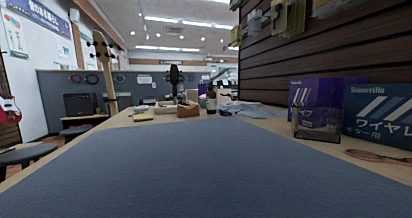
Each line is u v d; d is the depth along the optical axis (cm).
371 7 40.0
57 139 254.7
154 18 540.8
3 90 180.5
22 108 224.2
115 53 719.1
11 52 212.5
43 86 258.9
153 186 16.6
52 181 17.9
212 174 18.6
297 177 17.7
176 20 564.4
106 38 608.6
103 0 431.2
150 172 19.4
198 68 1176.4
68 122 253.6
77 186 16.9
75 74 268.6
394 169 19.3
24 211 13.6
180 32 690.4
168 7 476.8
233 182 17.0
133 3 449.9
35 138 243.1
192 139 31.2
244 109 64.8
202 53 1150.0
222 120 47.8
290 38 65.1
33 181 18.0
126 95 270.8
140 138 32.5
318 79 35.5
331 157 22.3
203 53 1150.8
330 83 36.4
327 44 51.0
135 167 20.7
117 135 34.9
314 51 55.4
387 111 26.2
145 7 473.7
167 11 501.8
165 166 20.8
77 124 258.8
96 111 266.5
